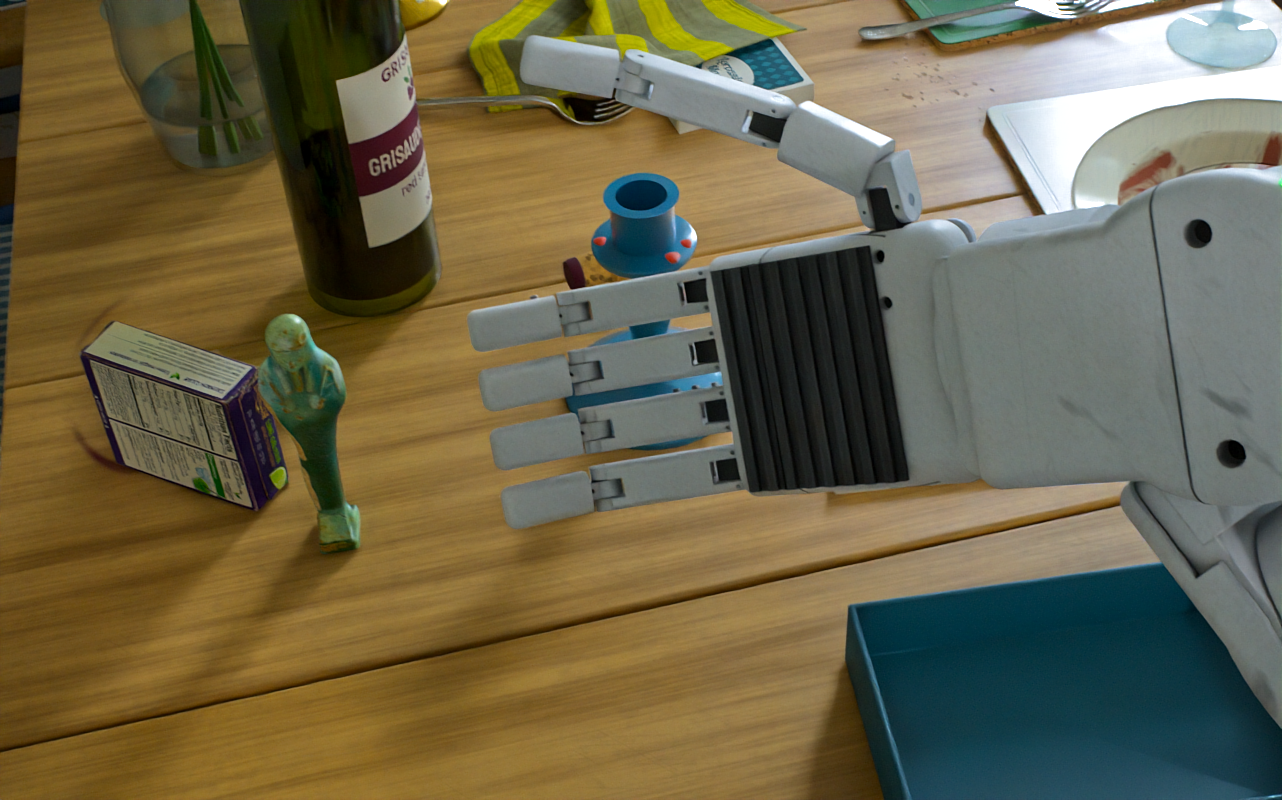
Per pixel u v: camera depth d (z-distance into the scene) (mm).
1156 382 417
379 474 815
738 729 695
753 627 734
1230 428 409
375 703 715
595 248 783
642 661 724
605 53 522
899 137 999
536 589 756
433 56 1094
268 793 685
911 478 514
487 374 554
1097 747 676
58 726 715
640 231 764
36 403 866
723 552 767
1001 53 1061
